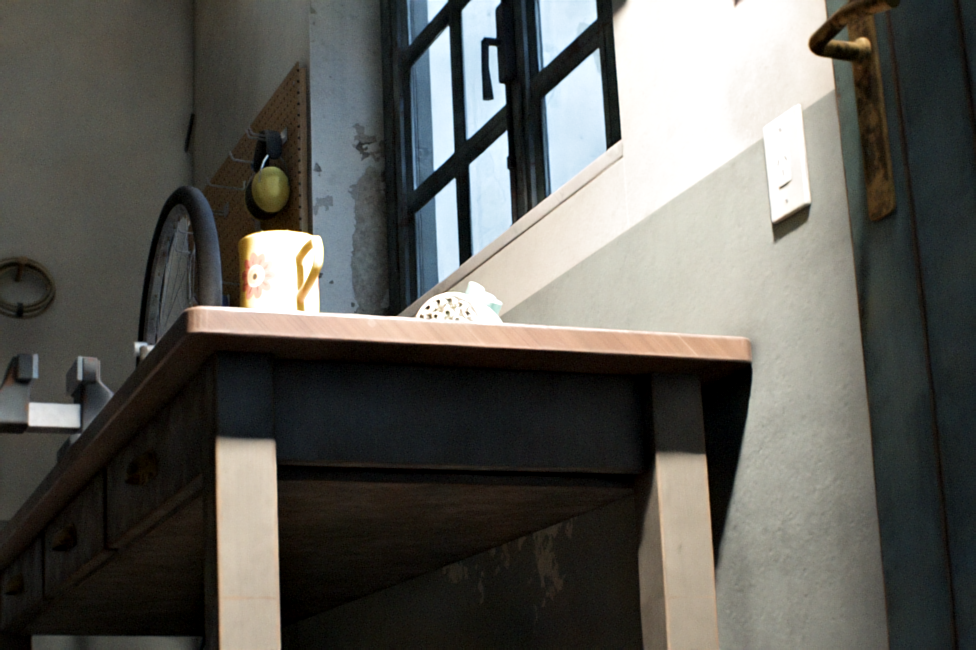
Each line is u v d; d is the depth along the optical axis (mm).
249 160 4171
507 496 2095
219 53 4628
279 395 1906
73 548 2672
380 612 3211
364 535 2344
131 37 4875
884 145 1533
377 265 3767
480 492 2059
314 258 1891
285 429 1900
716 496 2113
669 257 2255
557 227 2584
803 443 1942
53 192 4686
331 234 3746
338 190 3776
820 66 1949
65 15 4819
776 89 2035
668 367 2040
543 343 1944
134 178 4779
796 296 1971
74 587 2785
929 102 1480
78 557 2626
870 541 1812
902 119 1519
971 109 1427
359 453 1923
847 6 1486
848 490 1855
